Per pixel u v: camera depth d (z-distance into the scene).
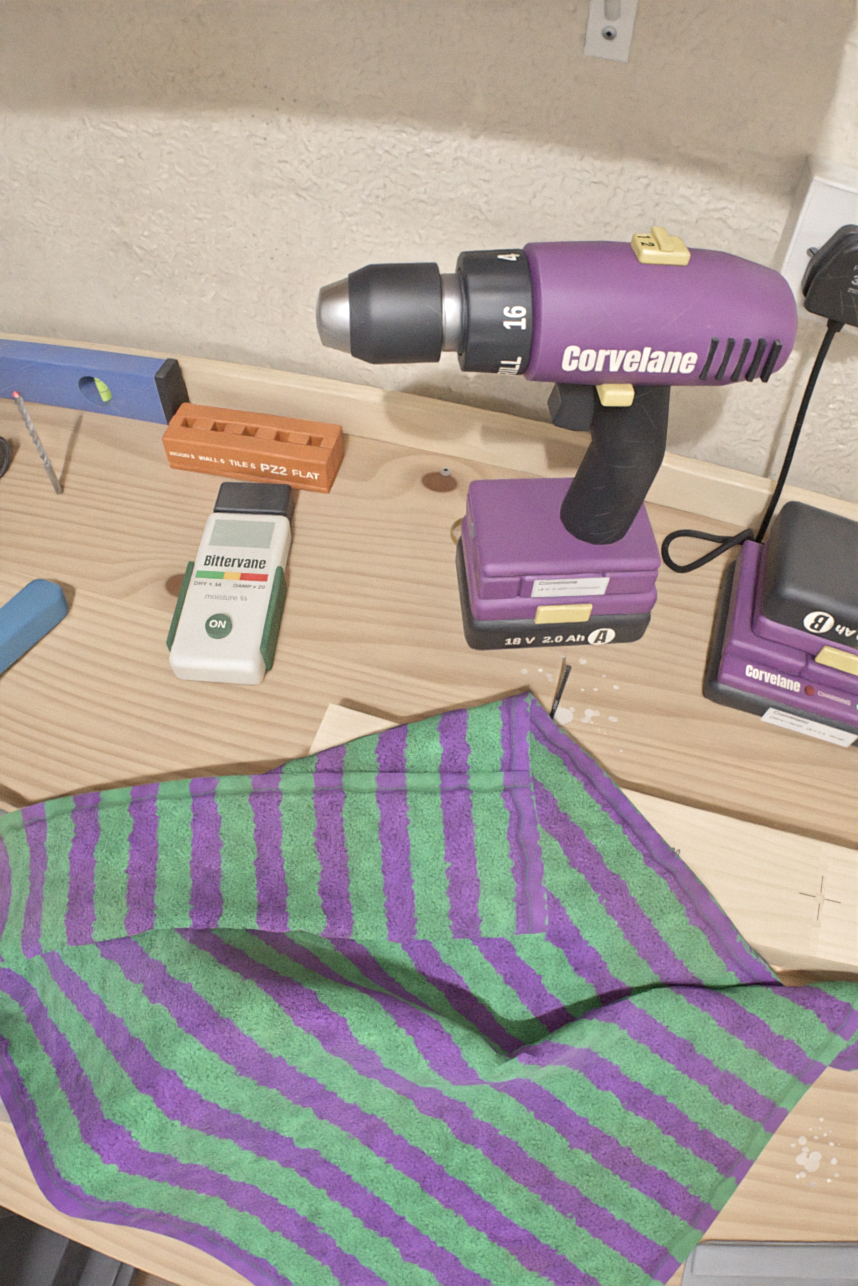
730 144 0.370
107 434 0.590
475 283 0.299
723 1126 0.341
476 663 0.489
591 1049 0.352
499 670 0.487
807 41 0.311
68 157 0.475
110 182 0.488
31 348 0.575
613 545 0.436
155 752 0.451
